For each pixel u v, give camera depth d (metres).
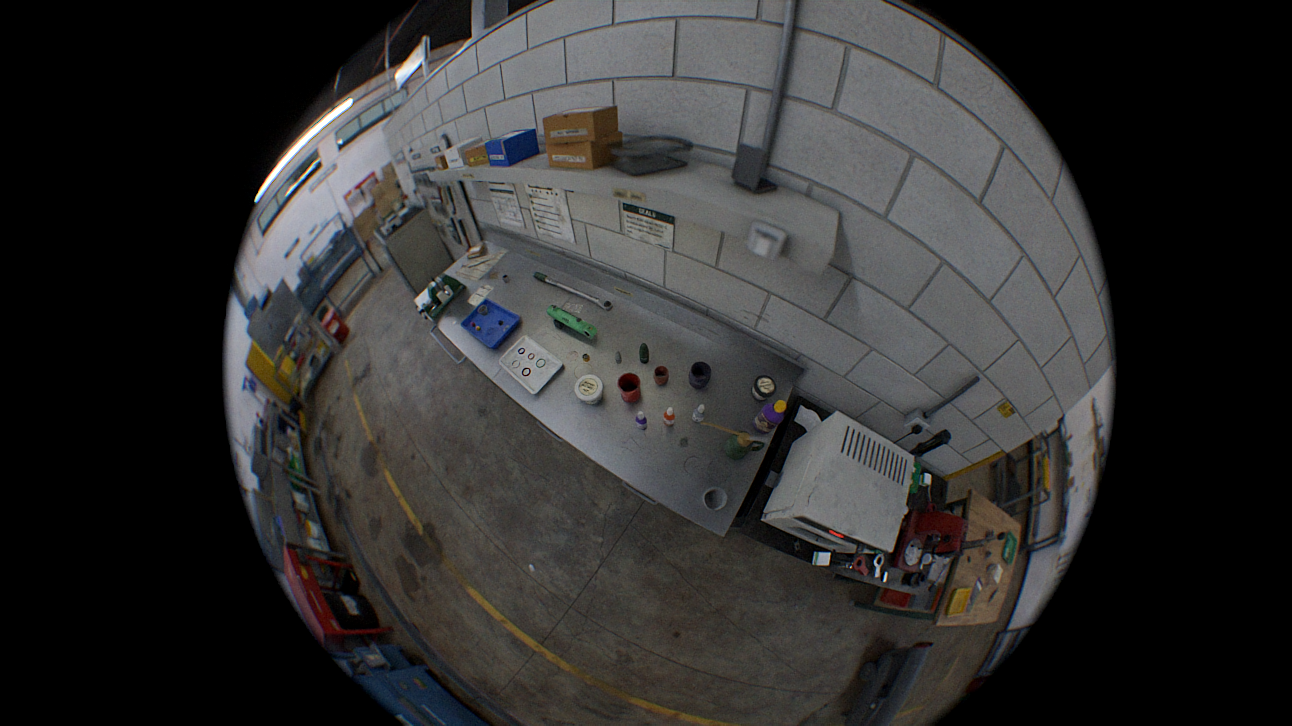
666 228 0.879
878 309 0.668
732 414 0.988
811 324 0.866
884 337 0.716
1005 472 1.270
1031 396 0.356
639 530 1.507
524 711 0.599
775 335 0.999
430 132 0.899
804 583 1.307
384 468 1.448
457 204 1.363
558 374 1.041
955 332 0.523
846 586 1.256
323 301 2.634
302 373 1.716
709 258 0.897
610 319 1.190
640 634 1.141
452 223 1.518
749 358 1.105
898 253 0.515
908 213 0.424
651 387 1.031
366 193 2.691
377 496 1.302
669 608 1.248
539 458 1.697
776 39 0.258
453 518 1.388
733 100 0.447
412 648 0.616
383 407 1.732
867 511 0.571
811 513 0.580
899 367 0.751
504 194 1.129
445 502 1.436
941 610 0.467
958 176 0.262
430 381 1.924
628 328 1.168
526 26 0.312
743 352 1.097
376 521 1.181
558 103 0.611
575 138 0.501
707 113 0.505
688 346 1.133
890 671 0.581
